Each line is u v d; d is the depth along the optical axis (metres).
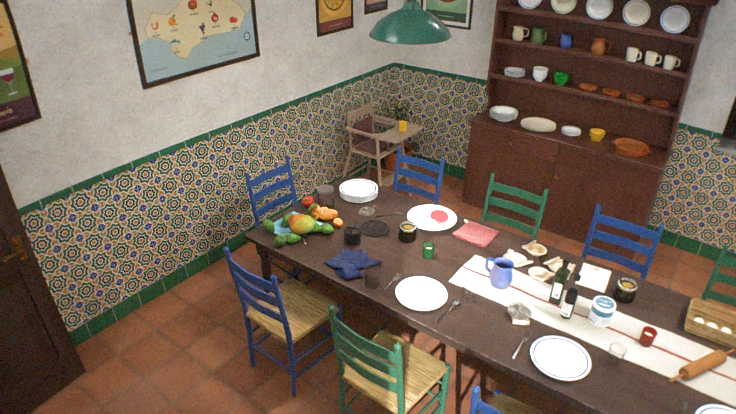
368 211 3.223
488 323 2.369
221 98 3.545
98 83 2.806
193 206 3.650
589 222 4.070
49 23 2.464
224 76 3.504
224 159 3.737
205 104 3.454
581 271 2.700
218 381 3.002
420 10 2.218
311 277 3.839
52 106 2.633
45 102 2.594
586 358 2.153
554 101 4.251
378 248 2.888
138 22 2.863
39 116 2.576
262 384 2.983
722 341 2.184
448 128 5.041
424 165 3.623
